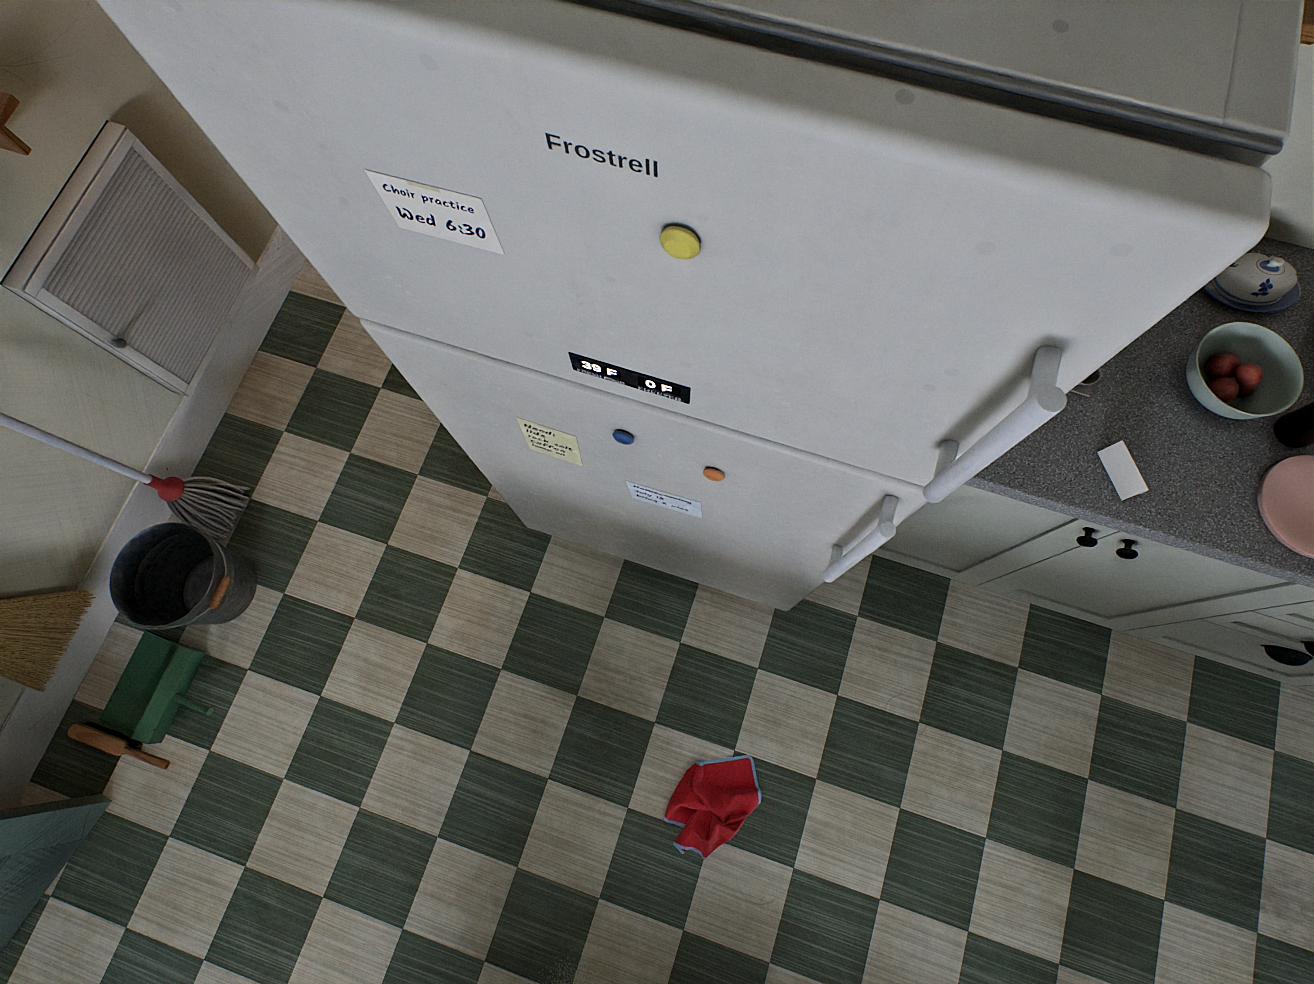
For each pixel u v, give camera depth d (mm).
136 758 1882
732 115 425
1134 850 1833
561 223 584
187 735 1958
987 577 1770
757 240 524
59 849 1812
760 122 423
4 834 1618
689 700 1957
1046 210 415
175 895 1849
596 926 1810
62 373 1692
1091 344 513
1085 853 1833
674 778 1903
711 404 826
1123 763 1890
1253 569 1151
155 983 1795
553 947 1799
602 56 427
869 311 561
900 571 2043
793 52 440
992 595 2019
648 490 1257
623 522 1572
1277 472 1150
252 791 1915
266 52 505
